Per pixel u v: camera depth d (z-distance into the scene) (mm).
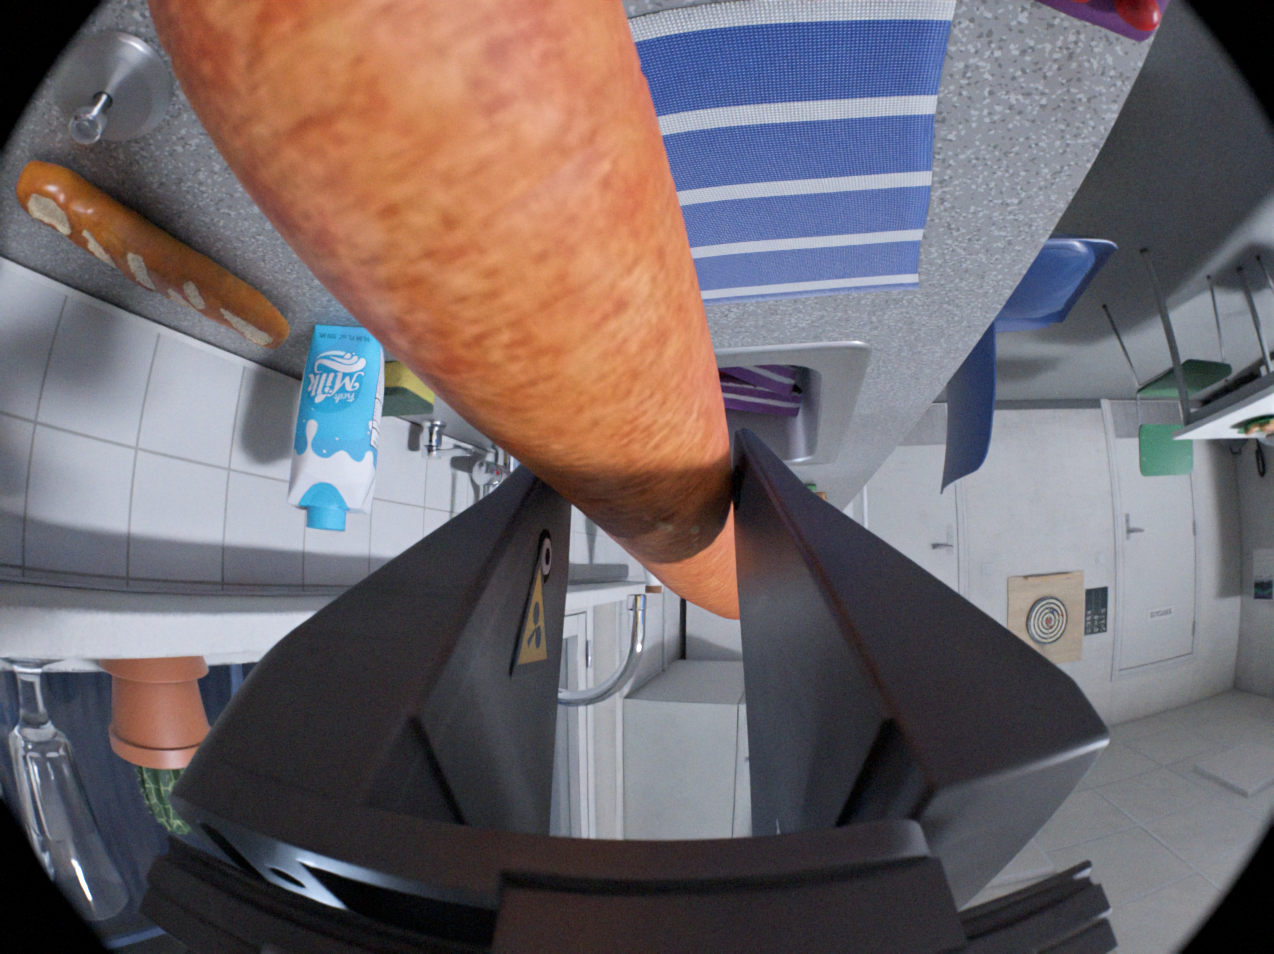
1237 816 924
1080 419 3163
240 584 388
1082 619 2939
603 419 52
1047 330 2190
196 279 227
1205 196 910
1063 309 1122
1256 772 1081
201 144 150
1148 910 797
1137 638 2755
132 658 217
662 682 1627
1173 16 402
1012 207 208
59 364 213
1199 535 2668
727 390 808
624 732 1400
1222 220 965
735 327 385
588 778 1297
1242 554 2458
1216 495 2652
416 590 54
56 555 210
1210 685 2401
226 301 258
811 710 56
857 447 781
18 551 176
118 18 64
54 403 212
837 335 390
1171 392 1593
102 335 250
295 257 260
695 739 1346
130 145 129
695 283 53
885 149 187
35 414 195
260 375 420
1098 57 102
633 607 674
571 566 1121
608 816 1311
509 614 64
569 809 1239
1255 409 851
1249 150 603
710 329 389
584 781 1275
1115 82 109
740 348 422
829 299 333
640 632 670
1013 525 3227
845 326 373
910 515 3449
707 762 1327
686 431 64
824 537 64
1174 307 1652
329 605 51
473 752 50
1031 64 120
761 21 131
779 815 65
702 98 170
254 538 410
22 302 170
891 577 56
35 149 92
